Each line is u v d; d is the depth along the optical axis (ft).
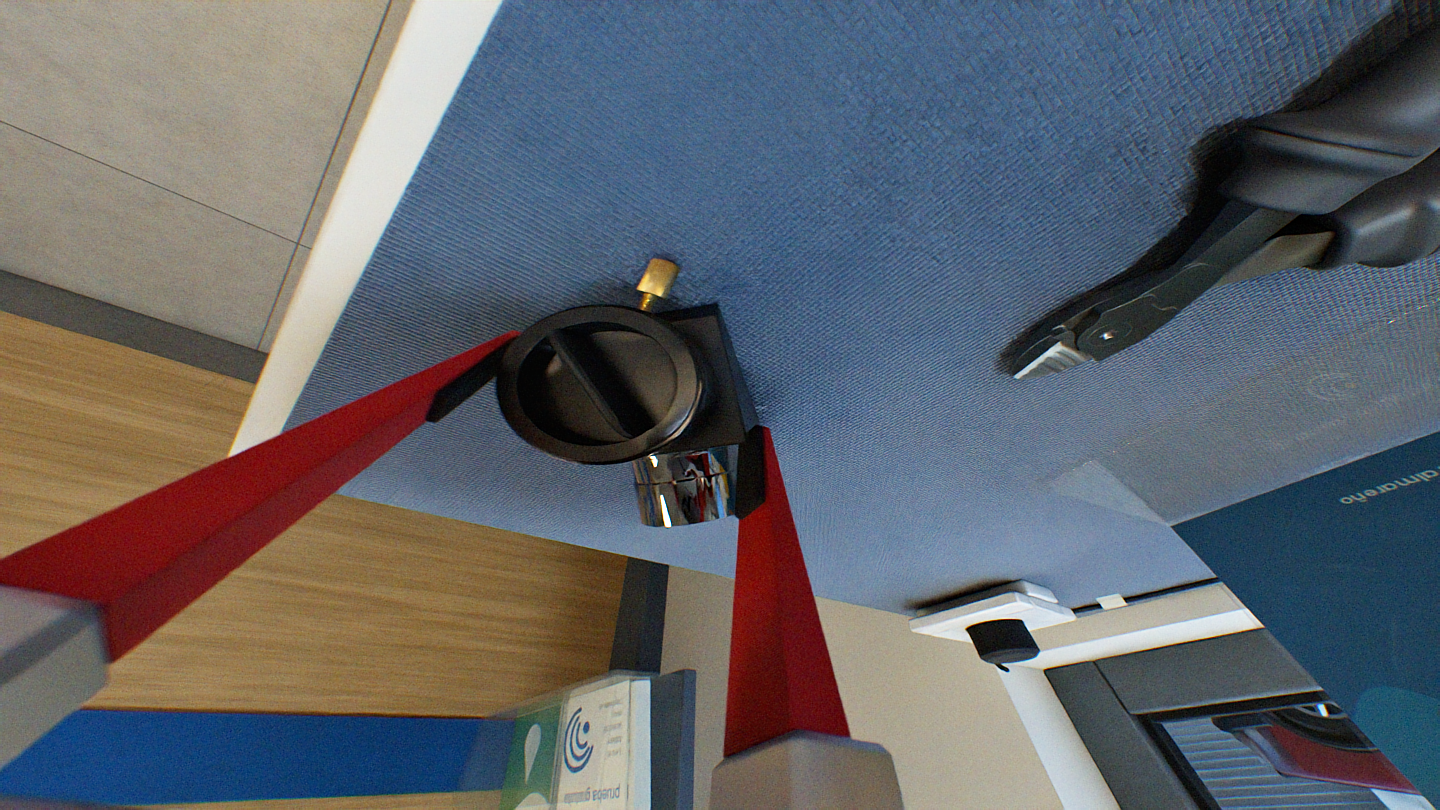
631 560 2.017
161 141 1.819
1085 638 1.257
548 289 0.389
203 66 1.651
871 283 0.403
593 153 0.311
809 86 0.289
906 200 0.349
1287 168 0.296
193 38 1.593
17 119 1.738
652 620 1.718
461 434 0.527
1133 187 0.351
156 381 2.157
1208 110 0.313
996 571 0.965
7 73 1.635
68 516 1.693
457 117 0.291
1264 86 0.304
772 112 0.299
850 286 0.405
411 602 2.127
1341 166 0.281
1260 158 0.303
